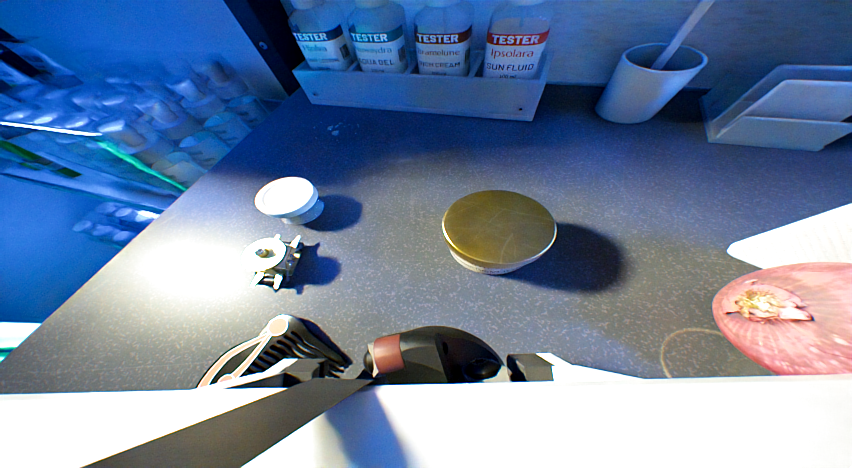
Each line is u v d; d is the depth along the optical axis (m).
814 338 0.110
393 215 0.234
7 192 0.645
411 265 0.205
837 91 0.190
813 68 0.199
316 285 0.204
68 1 0.392
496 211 0.174
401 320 0.183
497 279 0.192
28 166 0.508
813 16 0.214
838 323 0.107
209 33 0.380
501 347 0.168
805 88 0.193
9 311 0.702
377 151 0.283
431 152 0.273
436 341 0.084
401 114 0.315
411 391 0.051
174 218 0.258
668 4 0.229
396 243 0.218
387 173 0.263
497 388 0.051
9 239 0.668
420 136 0.289
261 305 0.200
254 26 0.307
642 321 0.168
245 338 0.187
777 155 0.228
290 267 0.197
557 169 0.244
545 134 0.271
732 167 0.226
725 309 0.136
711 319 0.165
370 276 0.204
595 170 0.239
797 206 0.200
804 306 0.113
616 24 0.251
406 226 0.226
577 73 0.302
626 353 0.159
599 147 0.254
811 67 0.199
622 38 0.260
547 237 0.160
